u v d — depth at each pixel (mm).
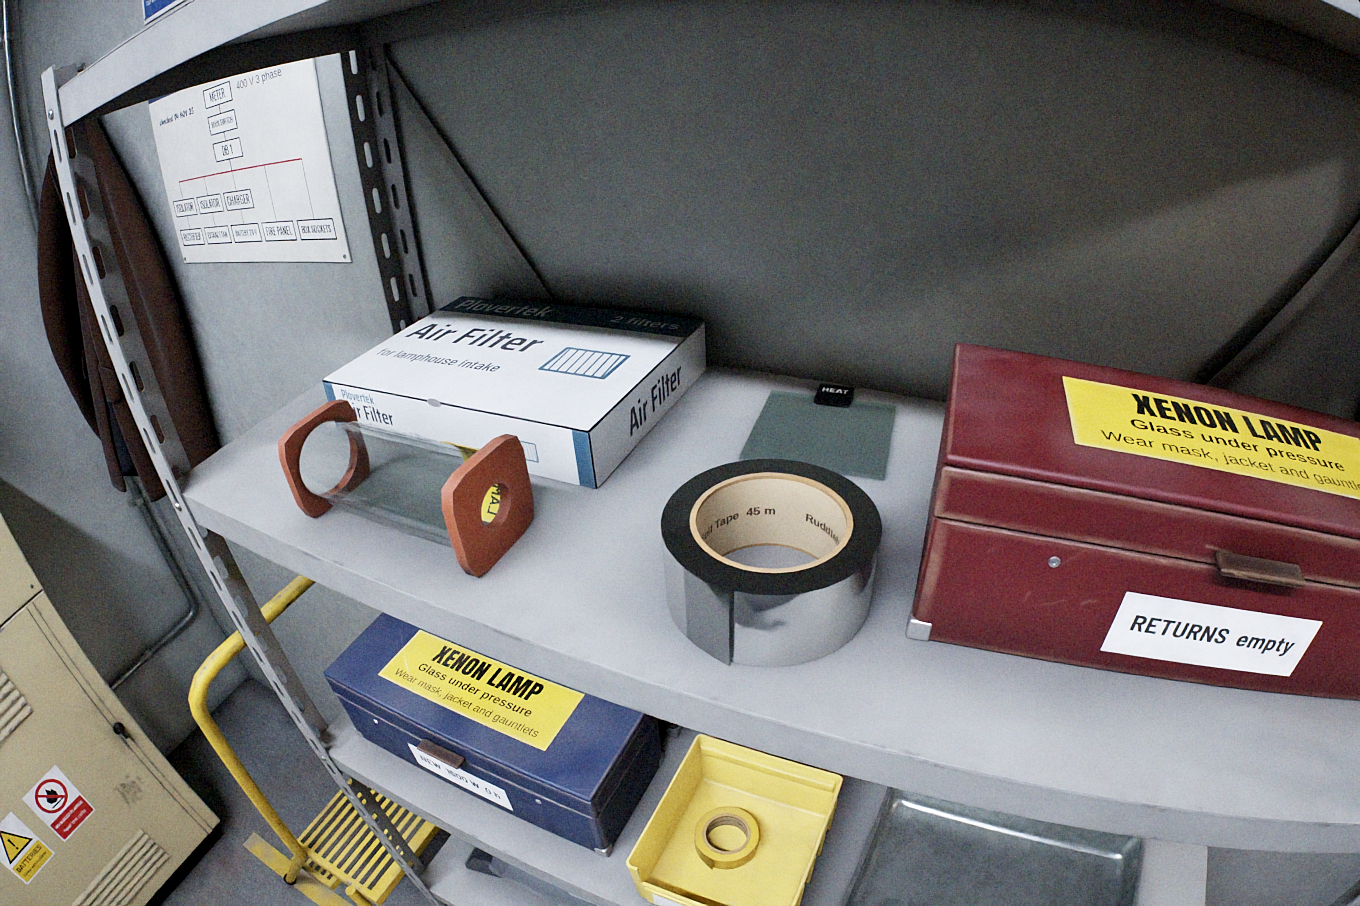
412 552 431
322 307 830
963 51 407
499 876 913
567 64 535
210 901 1267
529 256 657
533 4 505
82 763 1042
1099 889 498
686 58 494
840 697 321
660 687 337
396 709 624
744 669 341
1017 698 306
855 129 472
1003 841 565
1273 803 220
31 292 1126
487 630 380
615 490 474
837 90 462
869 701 317
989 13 384
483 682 651
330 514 470
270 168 739
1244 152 344
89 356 1015
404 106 621
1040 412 310
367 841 1017
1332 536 221
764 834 607
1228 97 330
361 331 820
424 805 651
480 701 631
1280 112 313
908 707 311
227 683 1829
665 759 693
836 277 542
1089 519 273
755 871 575
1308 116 301
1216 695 282
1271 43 284
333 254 767
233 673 1849
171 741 1639
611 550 423
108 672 1442
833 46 445
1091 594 291
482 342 586
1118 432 291
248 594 615
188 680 1694
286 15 221
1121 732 278
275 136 709
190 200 842
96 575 1400
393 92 617
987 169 445
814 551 403
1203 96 340
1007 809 282
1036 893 512
